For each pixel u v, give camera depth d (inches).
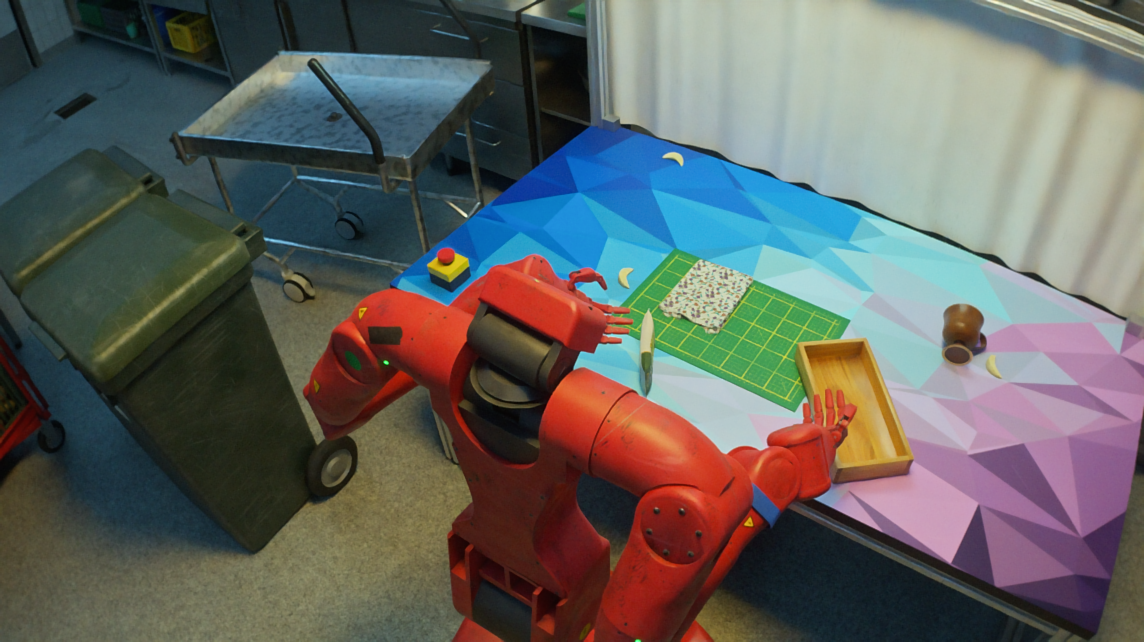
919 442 54.80
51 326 56.71
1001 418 55.71
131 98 172.23
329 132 92.69
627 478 30.13
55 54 207.14
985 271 67.97
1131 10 64.12
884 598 74.29
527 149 113.01
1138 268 58.98
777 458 38.42
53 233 66.05
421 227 92.73
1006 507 50.02
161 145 151.36
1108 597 70.29
